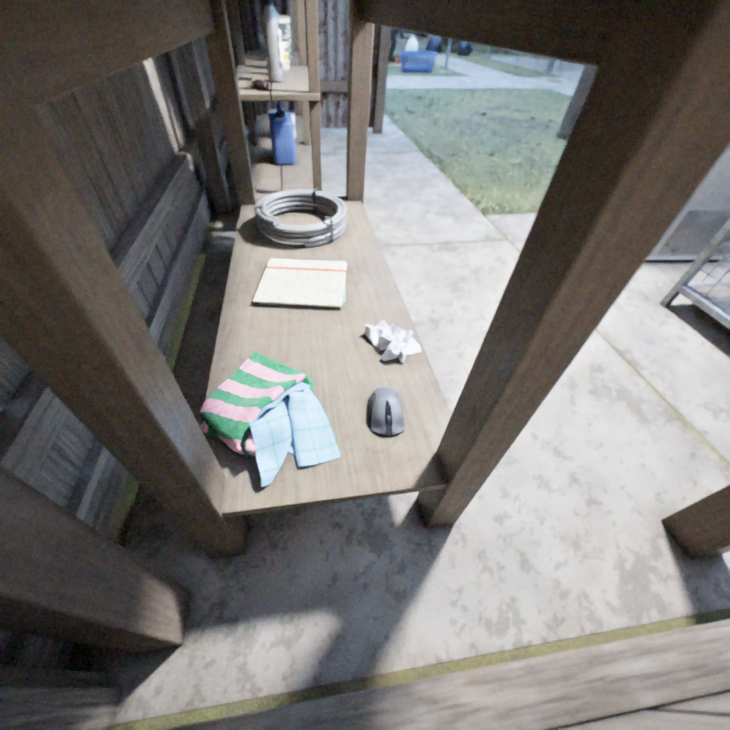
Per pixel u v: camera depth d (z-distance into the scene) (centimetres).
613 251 27.6
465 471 55.2
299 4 176.8
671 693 31.8
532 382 39.5
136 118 107.5
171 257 127.1
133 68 108.3
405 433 66.1
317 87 131.8
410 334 83.0
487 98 440.4
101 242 27.9
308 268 104.2
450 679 32.2
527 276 33.7
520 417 45.0
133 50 45.1
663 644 34.3
